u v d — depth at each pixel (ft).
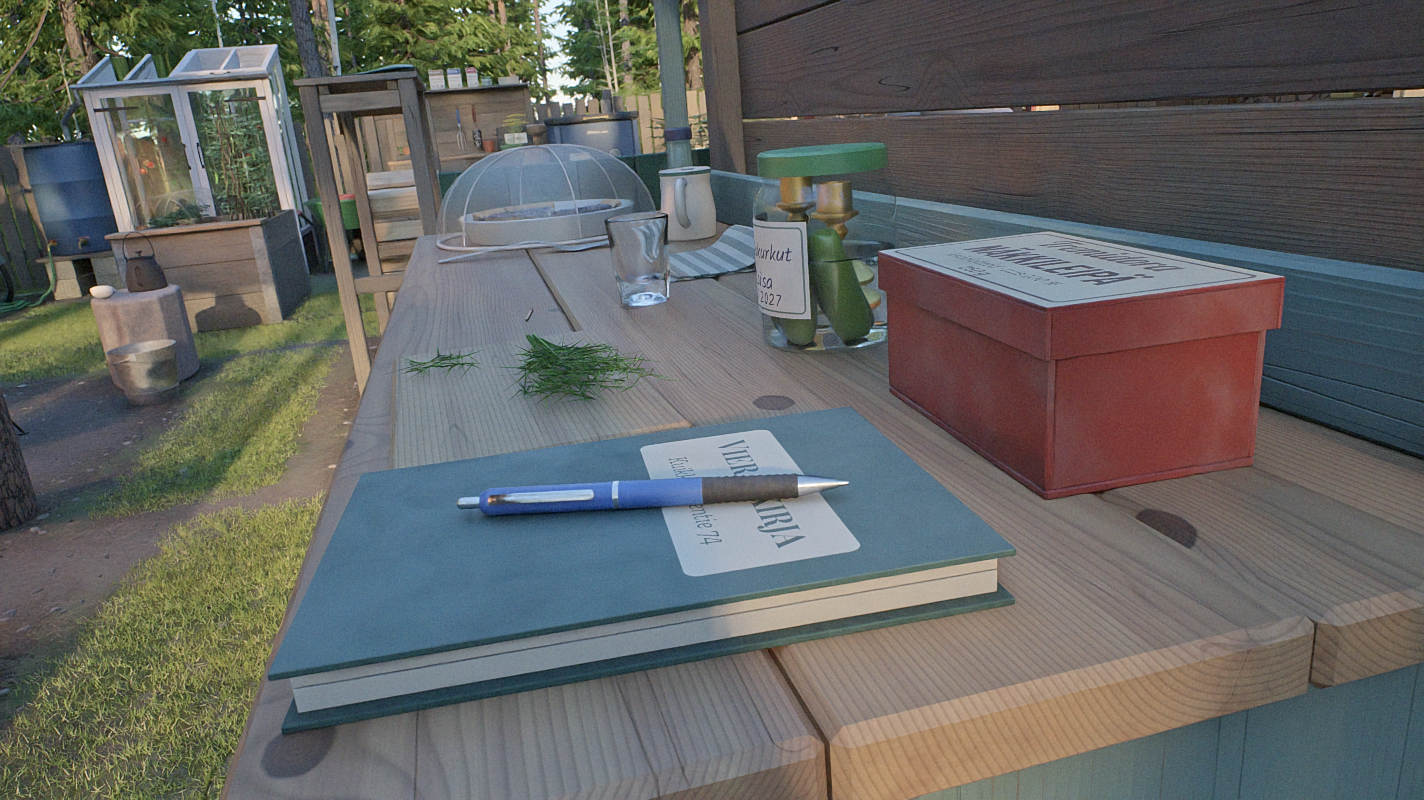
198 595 7.440
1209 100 19.185
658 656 0.905
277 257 19.176
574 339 2.082
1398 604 0.917
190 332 15.003
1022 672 0.846
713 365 1.952
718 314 2.434
